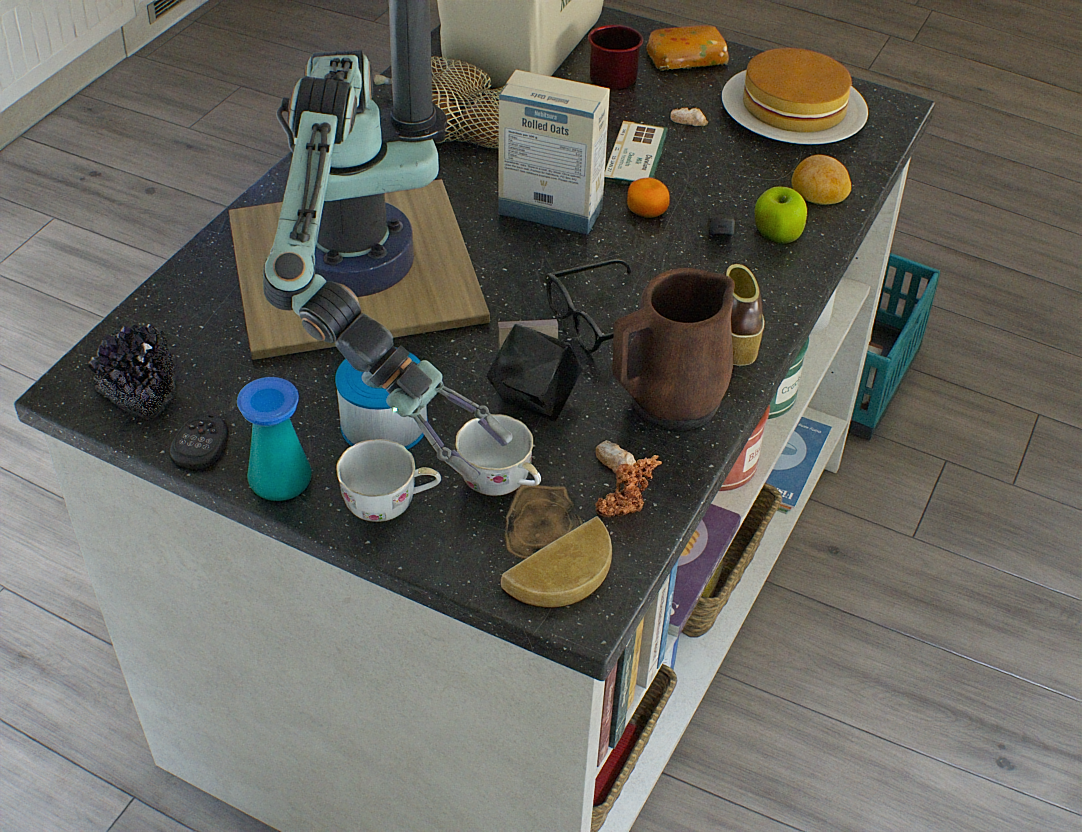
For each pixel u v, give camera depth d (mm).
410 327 1900
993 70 4211
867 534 2881
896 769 2486
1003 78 4180
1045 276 3499
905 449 3055
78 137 3824
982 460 3037
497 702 1741
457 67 2258
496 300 1968
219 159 3753
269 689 2020
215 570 1864
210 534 1809
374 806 2114
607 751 1903
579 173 2006
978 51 4289
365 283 1924
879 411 3046
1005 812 2422
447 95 2202
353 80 1652
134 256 3454
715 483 1742
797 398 2405
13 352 3198
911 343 3121
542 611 1593
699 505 1713
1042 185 3784
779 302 1982
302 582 1774
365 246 1927
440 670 1754
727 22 4342
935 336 3321
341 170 1833
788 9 4419
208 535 1813
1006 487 2982
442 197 2103
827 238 2090
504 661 1672
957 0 4525
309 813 2253
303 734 2064
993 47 4313
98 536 1970
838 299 2593
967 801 2439
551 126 1967
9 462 2954
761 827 2401
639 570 1639
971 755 2508
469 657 1702
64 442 1802
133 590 2027
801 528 2889
